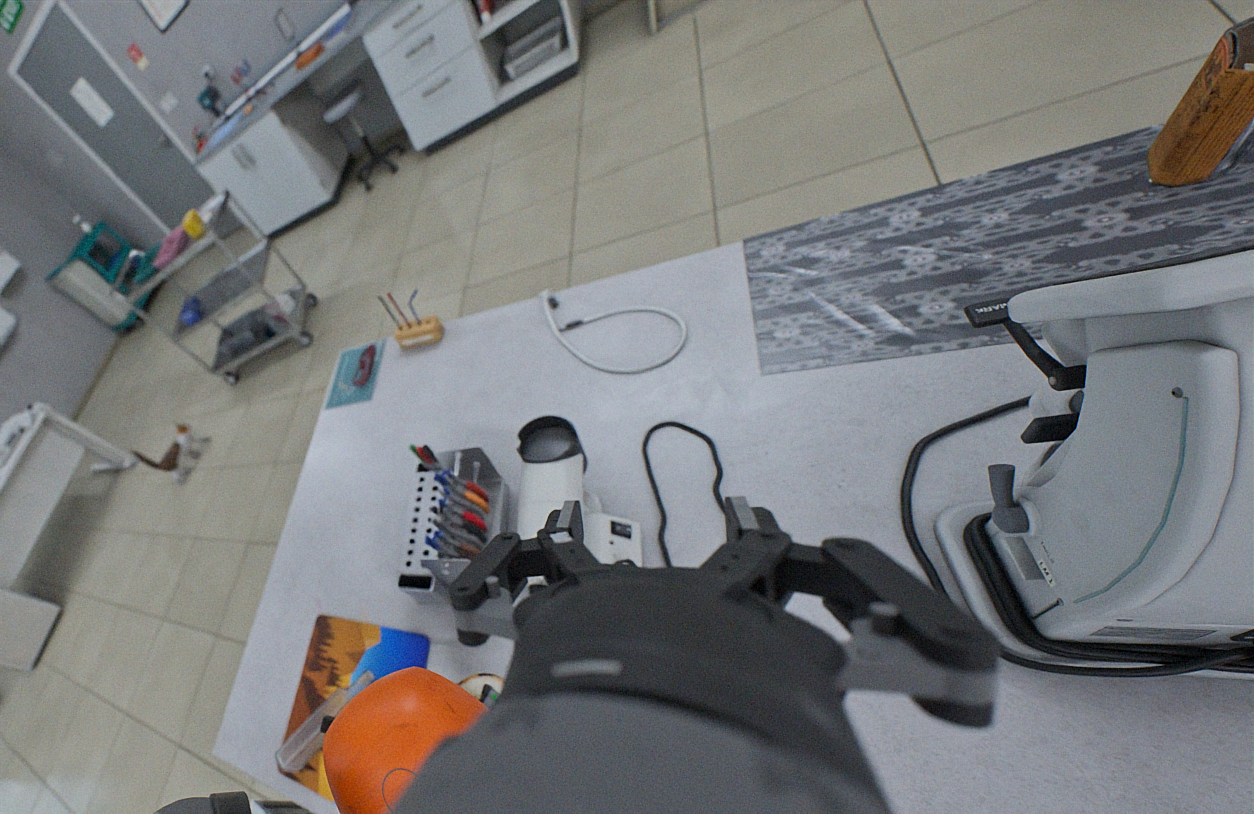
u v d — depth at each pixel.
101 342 5.351
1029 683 0.409
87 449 3.498
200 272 4.912
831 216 0.692
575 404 0.796
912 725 0.435
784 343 0.649
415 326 1.081
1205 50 1.082
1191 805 0.345
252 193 3.678
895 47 1.532
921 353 0.557
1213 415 0.241
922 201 0.631
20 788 2.478
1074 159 0.557
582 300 0.890
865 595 0.138
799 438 0.589
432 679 0.319
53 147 4.571
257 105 3.154
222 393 3.265
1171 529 0.269
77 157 4.595
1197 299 0.236
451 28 2.457
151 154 4.335
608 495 0.694
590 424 0.763
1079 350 0.331
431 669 0.728
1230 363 0.235
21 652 2.947
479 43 2.506
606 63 2.426
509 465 0.816
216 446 2.961
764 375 0.646
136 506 3.230
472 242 2.384
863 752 0.091
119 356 5.231
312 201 3.591
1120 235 0.505
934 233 0.606
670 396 0.708
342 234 3.325
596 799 0.062
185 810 0.262
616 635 0.109
